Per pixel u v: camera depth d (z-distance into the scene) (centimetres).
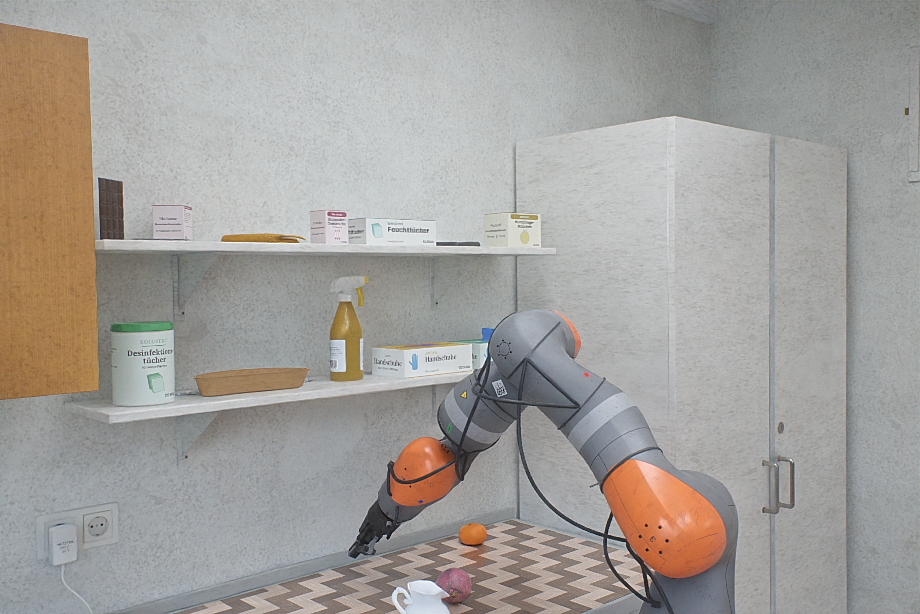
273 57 199.8
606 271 227.8
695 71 311.0
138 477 181.0
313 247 181.8
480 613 179.8
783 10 296.0
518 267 250.7
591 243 231.1
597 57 275.4
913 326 269.2
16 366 135.2
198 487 189.8
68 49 139.5
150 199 181.6
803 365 256.1
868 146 277.1
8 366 134.5
